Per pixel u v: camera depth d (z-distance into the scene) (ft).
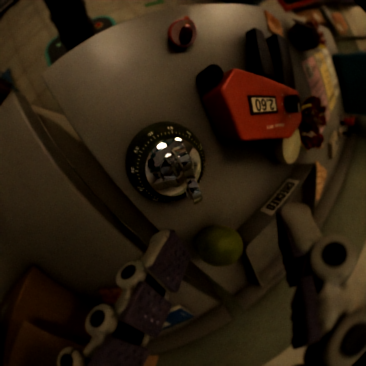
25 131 0.335
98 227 0.530
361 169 0.973
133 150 0.420
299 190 0.932
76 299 0.550
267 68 0.442
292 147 0.613
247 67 0.525
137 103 0.451
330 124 0.974
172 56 0.429
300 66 0.629
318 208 1.197
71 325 0.380
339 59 0.695
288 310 0.738
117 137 0.465
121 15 2.014
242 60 0.507
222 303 1.124
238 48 0.482
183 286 0.805
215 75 0.386
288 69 0.459
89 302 0.612
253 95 0.415
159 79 0.446
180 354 0.842
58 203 0.452
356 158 1.121
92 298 0.628
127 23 0.329
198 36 0.422
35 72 1.831
